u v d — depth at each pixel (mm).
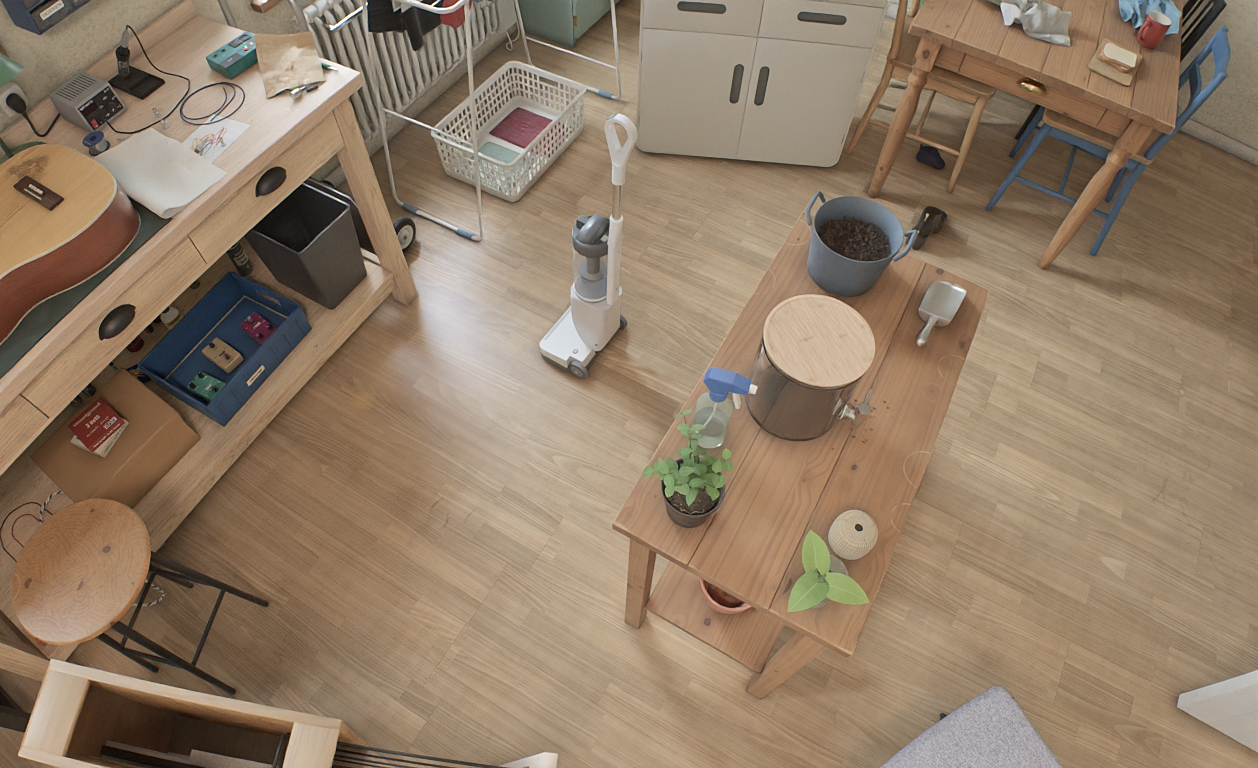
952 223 2715
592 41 3297
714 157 2884
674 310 2474
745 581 1215
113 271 1403
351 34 2490
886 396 1411
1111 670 1850
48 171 1409
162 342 2034
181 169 1558
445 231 2654
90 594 1333
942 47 2193
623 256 2601
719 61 2494
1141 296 2548
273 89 1702
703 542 1250
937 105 3099
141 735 1378
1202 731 1753
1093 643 1890
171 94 1714
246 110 1673
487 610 1932
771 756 1750
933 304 1527
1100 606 1944
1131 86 2012
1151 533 2059
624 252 2611
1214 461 2188
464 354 2368
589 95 3083
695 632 1715
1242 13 2578
